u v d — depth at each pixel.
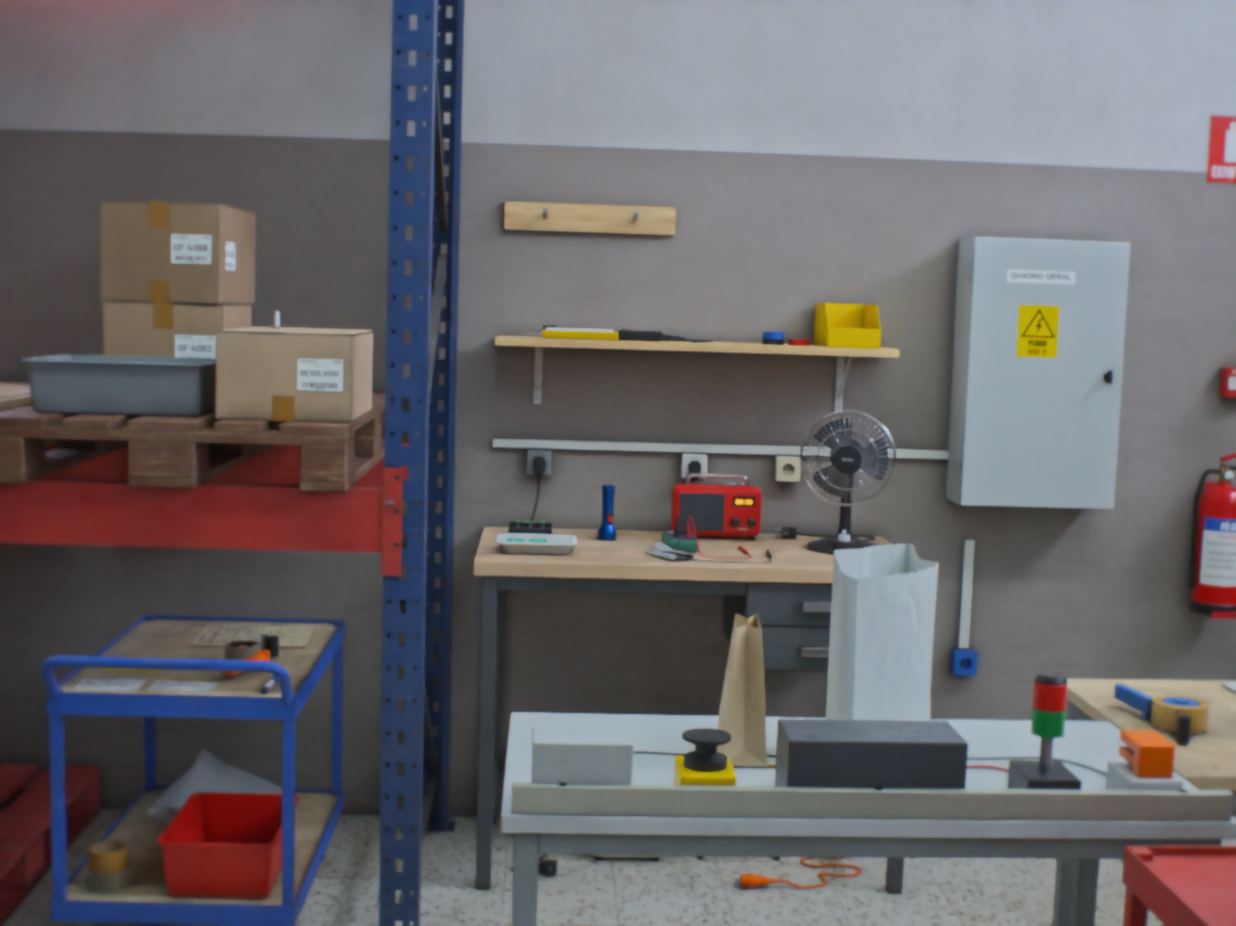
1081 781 2.436
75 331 4.449
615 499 4.576
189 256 3.781
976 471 4.432
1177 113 4.529
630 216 4.468
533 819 2.373
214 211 3.772
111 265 3.783
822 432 4.239
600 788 2.378
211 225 3.775
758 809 2.393
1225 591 4.517
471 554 4.573
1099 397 4.425
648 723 2.917
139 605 4.544
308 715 4.603
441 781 4.569
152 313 3.795
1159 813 2.425
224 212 3.823
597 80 4.442
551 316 4.509
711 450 4.555
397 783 3.441
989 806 2.410
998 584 4.658
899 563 2.856
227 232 3.863
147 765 4.257
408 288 3.325
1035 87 4.502
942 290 4.554
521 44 4.421
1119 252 4.382
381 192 4.448
